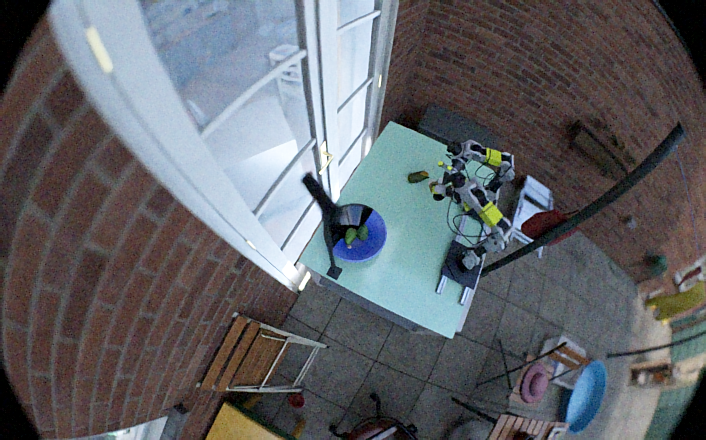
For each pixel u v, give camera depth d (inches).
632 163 38.82
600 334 62.98
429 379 61.26
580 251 80.04
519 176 86.18
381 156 56.28
